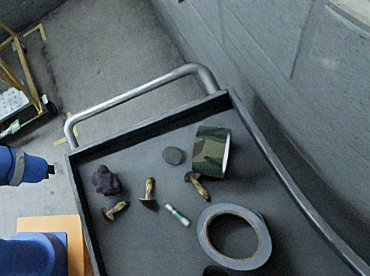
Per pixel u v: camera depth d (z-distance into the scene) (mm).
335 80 372
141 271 676
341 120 412
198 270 627
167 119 732
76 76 1942
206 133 620
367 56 314
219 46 771
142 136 776
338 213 637
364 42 308
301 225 579
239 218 623
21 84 1749
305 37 381
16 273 727
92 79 1874
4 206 1874
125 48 1834
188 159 706
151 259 674
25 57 2044
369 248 637
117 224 734
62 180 1739
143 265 678
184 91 1574
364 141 401
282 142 684
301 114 508
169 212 688
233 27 598
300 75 437
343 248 522
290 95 507
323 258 558
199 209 662
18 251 728
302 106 488
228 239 620
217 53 828
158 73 1677
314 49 374
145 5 1870
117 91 1761
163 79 740
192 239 650
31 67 2165
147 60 1736
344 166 486
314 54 379
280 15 403
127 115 1680
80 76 1926
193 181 666
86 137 1757
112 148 804
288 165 738
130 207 732
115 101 783
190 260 639
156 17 1804
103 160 805
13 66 2260
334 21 322
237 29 582
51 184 1765
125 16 1915
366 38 304
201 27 852
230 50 696
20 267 729
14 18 2235
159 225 689
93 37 1982
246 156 653
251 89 696
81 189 795
